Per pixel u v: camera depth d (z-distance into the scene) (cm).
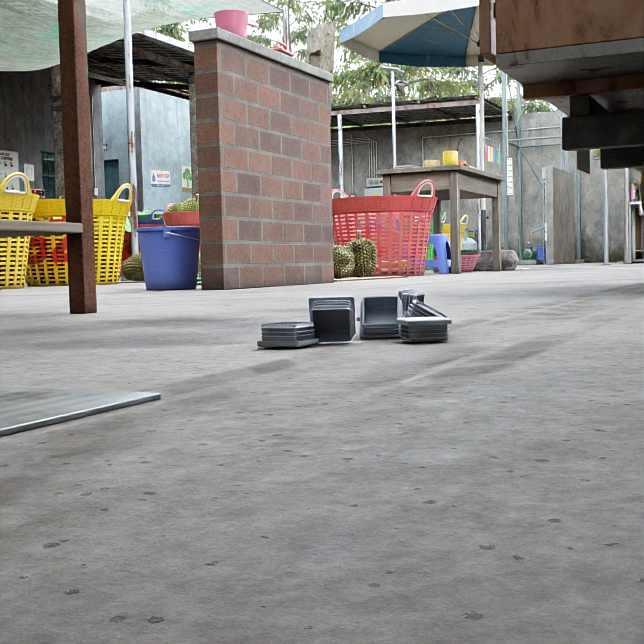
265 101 388.9
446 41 868.2
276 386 69.7
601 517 32.4
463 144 1792.0
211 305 218.9
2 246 484.1
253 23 387.6
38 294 362.0
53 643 22.6
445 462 41.9
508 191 1639.6
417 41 861.8
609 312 153.0
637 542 29.5
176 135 1798.4
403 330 105.6
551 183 1435.7
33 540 31.3
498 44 222.4
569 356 85.9
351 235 629.4
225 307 206.4
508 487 37.0
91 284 194.3
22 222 176.3
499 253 742.0
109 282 558.8
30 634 23.2
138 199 1709.0
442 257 647.6
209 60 356.3
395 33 835.8
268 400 62.6
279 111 400.0
